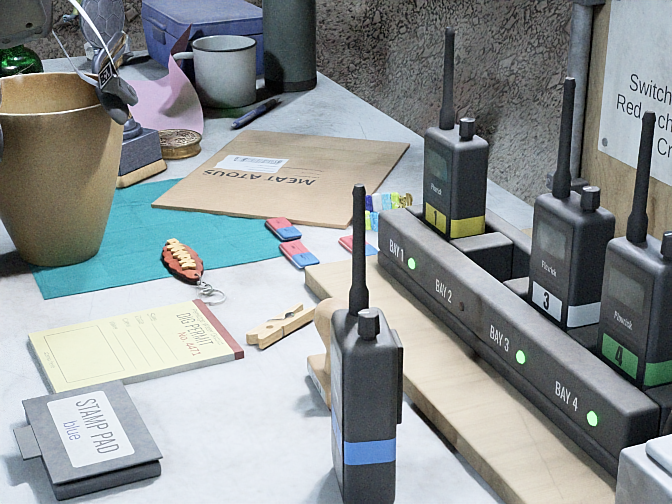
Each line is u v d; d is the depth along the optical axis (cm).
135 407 80.1
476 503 72.3
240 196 121.8
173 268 104.3
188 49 164.3
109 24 123.6
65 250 104.8
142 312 96.0
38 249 104.5
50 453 74.9
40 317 96.8
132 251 109.4
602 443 71.9
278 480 74.7
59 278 103.8
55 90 110.1
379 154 134.7
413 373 83.9
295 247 107.9
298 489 73.7
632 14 95.6
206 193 122.7
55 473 72.8
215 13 166.6
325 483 74.3
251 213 117.1
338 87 164.2
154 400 84.1
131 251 109.4
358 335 68.1
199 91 155.0
